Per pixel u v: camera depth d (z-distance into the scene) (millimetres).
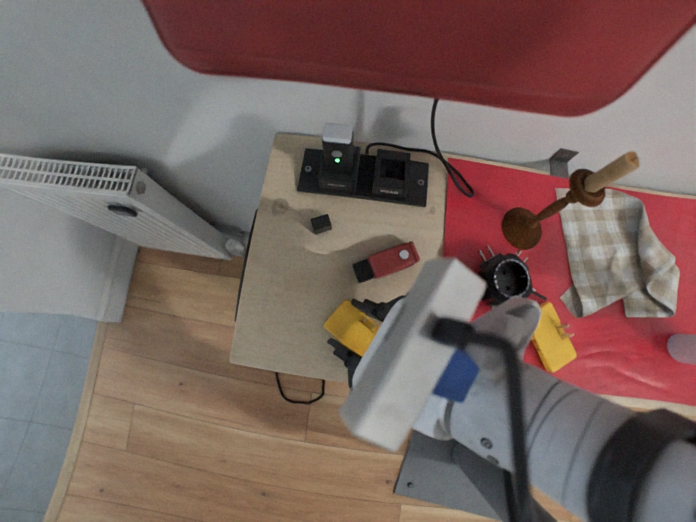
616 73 146
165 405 1180
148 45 324
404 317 151
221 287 1286
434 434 222
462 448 1067
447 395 153
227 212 926
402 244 386
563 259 398
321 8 132
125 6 279
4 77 408
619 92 163
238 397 1189
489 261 368
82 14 293
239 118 456
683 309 380
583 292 380
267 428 1161
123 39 318
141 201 602
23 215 812
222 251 1048
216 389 1196
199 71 196
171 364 1217
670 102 298
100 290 1141
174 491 1104
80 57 351
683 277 390
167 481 1113
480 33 130
